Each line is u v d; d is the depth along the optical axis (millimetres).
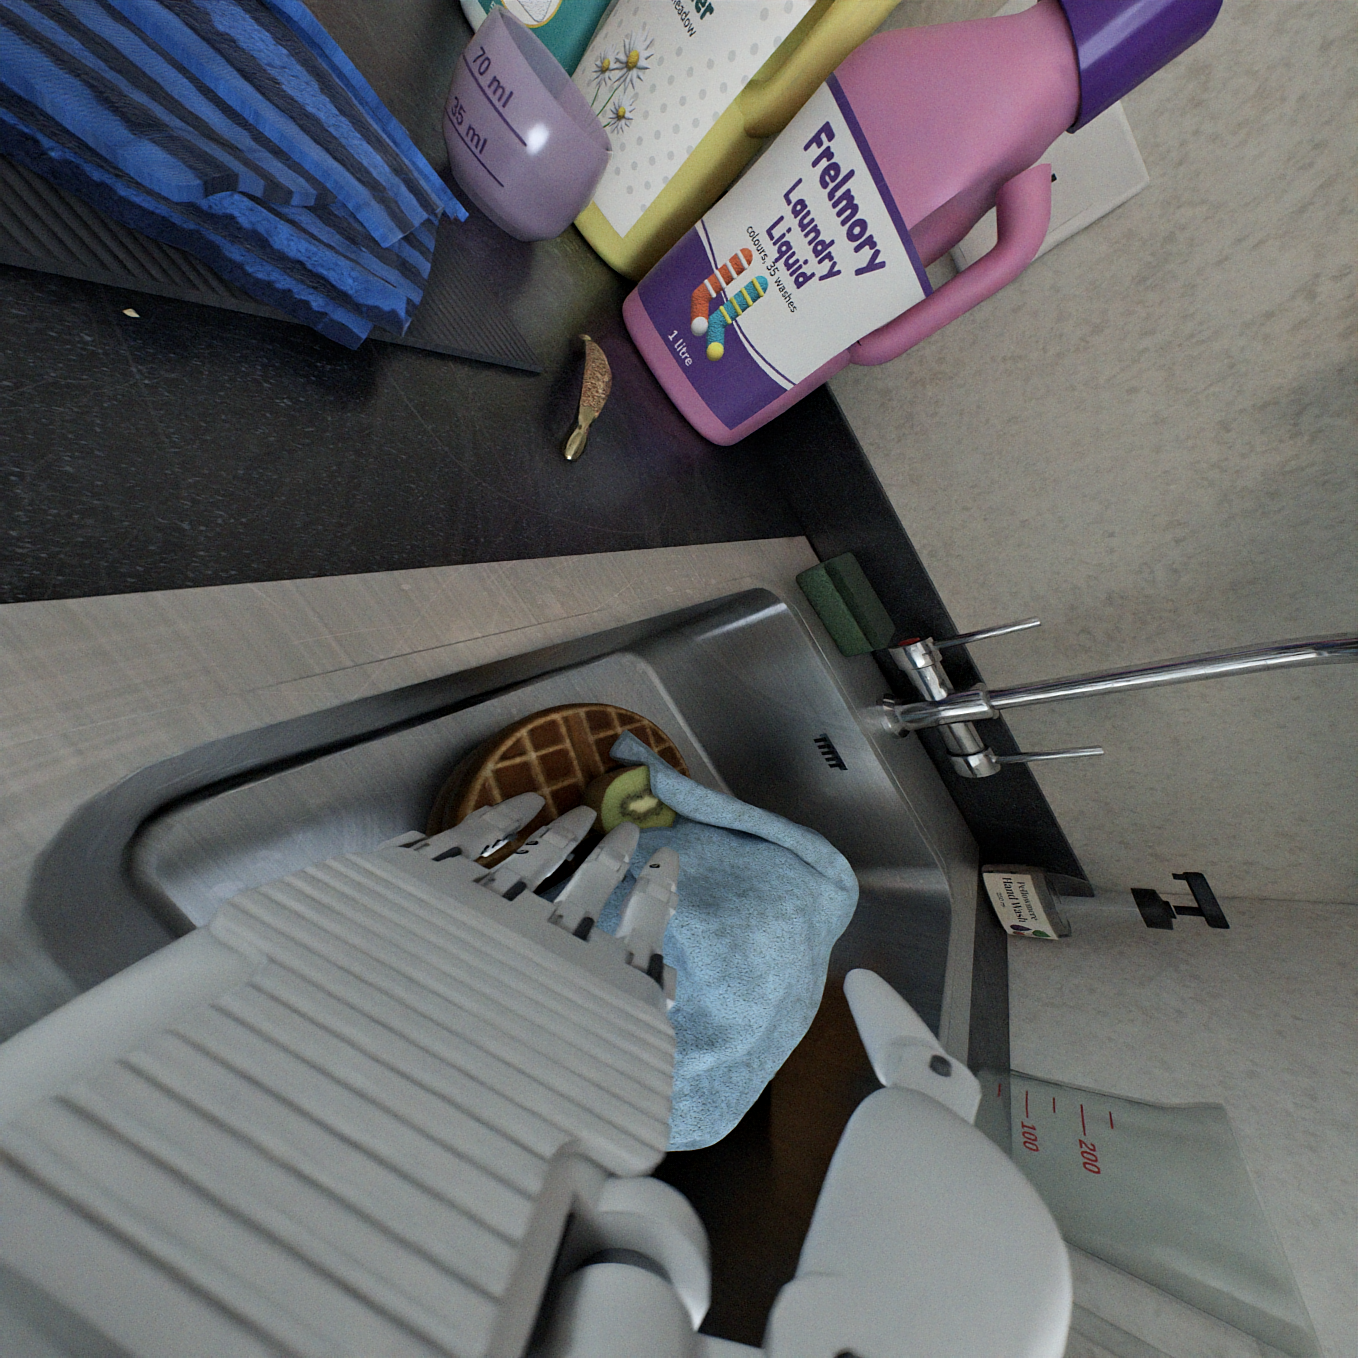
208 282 119
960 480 358
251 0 123
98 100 91
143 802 125
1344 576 284
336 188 132
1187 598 324
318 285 127
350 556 125
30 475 88
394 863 92
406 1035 56
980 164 200
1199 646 332
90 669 84
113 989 51
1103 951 387
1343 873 350
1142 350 284
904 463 371
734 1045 177
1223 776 360
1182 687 348
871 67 195
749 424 314
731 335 269
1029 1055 333
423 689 145
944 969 305
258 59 123
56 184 103
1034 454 330
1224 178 244
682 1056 173
